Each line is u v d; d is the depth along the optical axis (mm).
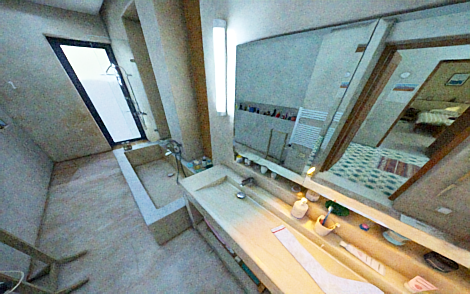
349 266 661
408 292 545
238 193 1058
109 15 1843
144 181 2061
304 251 719
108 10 1793
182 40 1267
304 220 814
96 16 2061
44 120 2203
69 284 1081
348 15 416
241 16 643
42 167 2084
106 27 2161
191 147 1883
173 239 1392
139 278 1120
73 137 2503
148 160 2509
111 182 2114
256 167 1057
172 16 1148
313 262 672
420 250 582
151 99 2169
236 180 1119
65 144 2479
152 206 1281
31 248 993
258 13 587
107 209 1689
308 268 640
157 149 2520
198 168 1777
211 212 851
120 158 2010
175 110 1542
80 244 1336
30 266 1171
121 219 1575
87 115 2486
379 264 622
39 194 1724
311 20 478
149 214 1207
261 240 738
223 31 719
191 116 1672
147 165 2430
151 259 1237
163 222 1215
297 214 790
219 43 736
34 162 1967
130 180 1593
